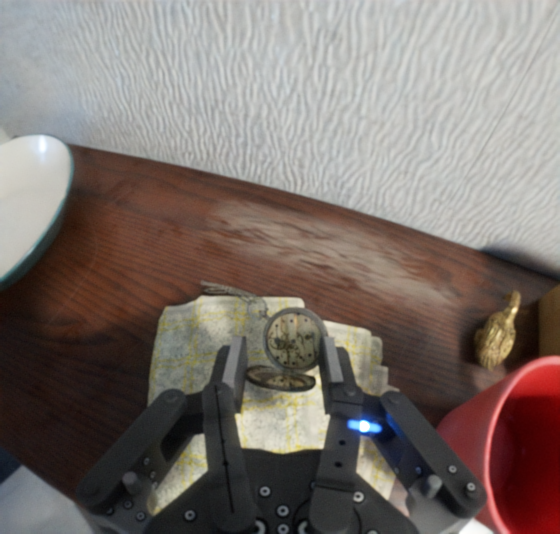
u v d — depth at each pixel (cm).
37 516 25.1
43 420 20.8
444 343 24.4
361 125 23.0
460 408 18.7
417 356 24.0
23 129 37.4
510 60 14.4
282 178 31.2
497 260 28.2
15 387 21.9
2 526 23.8
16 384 22.0
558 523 11.4
